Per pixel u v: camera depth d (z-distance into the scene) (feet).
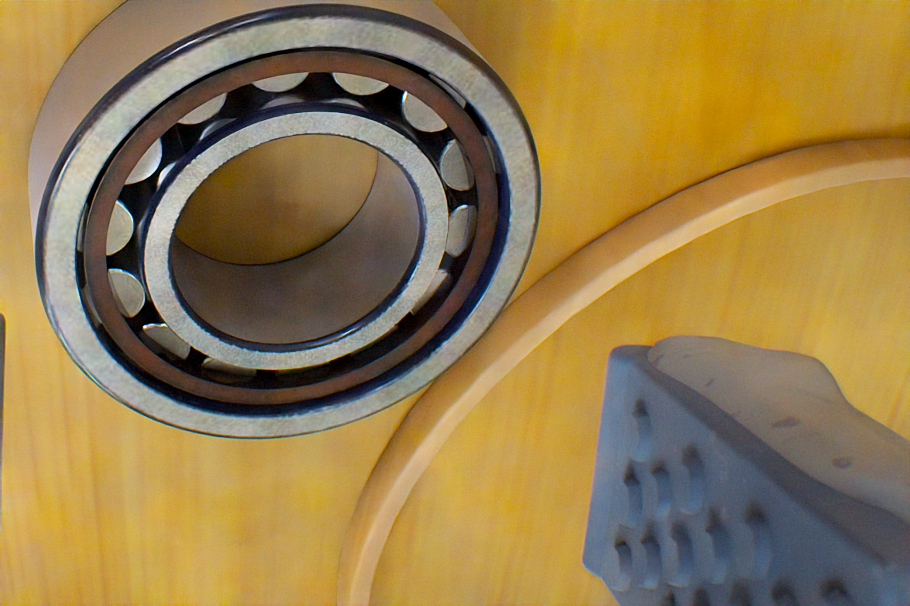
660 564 0.209
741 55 0.667
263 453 0.715
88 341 0.561
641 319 0.736
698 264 0.727
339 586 0.771
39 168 0.551
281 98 0.541
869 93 0.701
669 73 0.661
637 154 0.680
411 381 0.613
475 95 0.548
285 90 0.544
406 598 0.804
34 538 0.709
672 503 0.208
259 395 0.603
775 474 0.171
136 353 0.576
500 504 0.781
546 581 0.830
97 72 0.536
